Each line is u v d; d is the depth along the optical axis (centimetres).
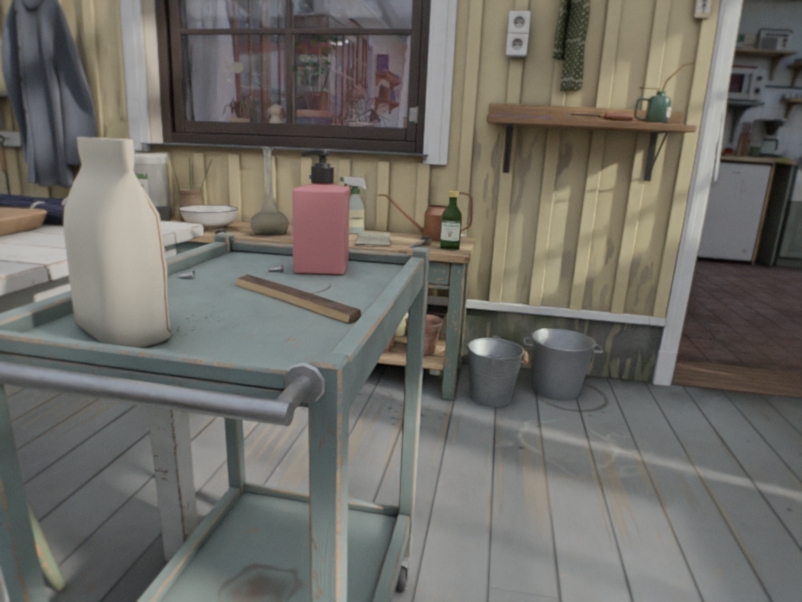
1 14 218.5
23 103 211.8
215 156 218.5
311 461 44.2
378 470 146.6
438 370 186.8
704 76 177.9
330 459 43.8
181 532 107.4
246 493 109.1
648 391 202.7
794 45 457.9
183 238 92.1
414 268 80.4
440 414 178.8
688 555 118.9
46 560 98.3
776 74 466.7
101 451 148.3
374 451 155.6
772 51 442.5
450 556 116.5
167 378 45.1
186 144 214.6
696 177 186.9
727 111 482.1
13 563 54.8
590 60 184.5
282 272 81.9
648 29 178.6
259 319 60.4
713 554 119.4
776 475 150.7
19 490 54.3
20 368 40.5
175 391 38.3
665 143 187.2
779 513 134.1
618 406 189.7
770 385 211.1
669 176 189.9
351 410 178.8
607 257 201.3
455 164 202.3
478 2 184.5
